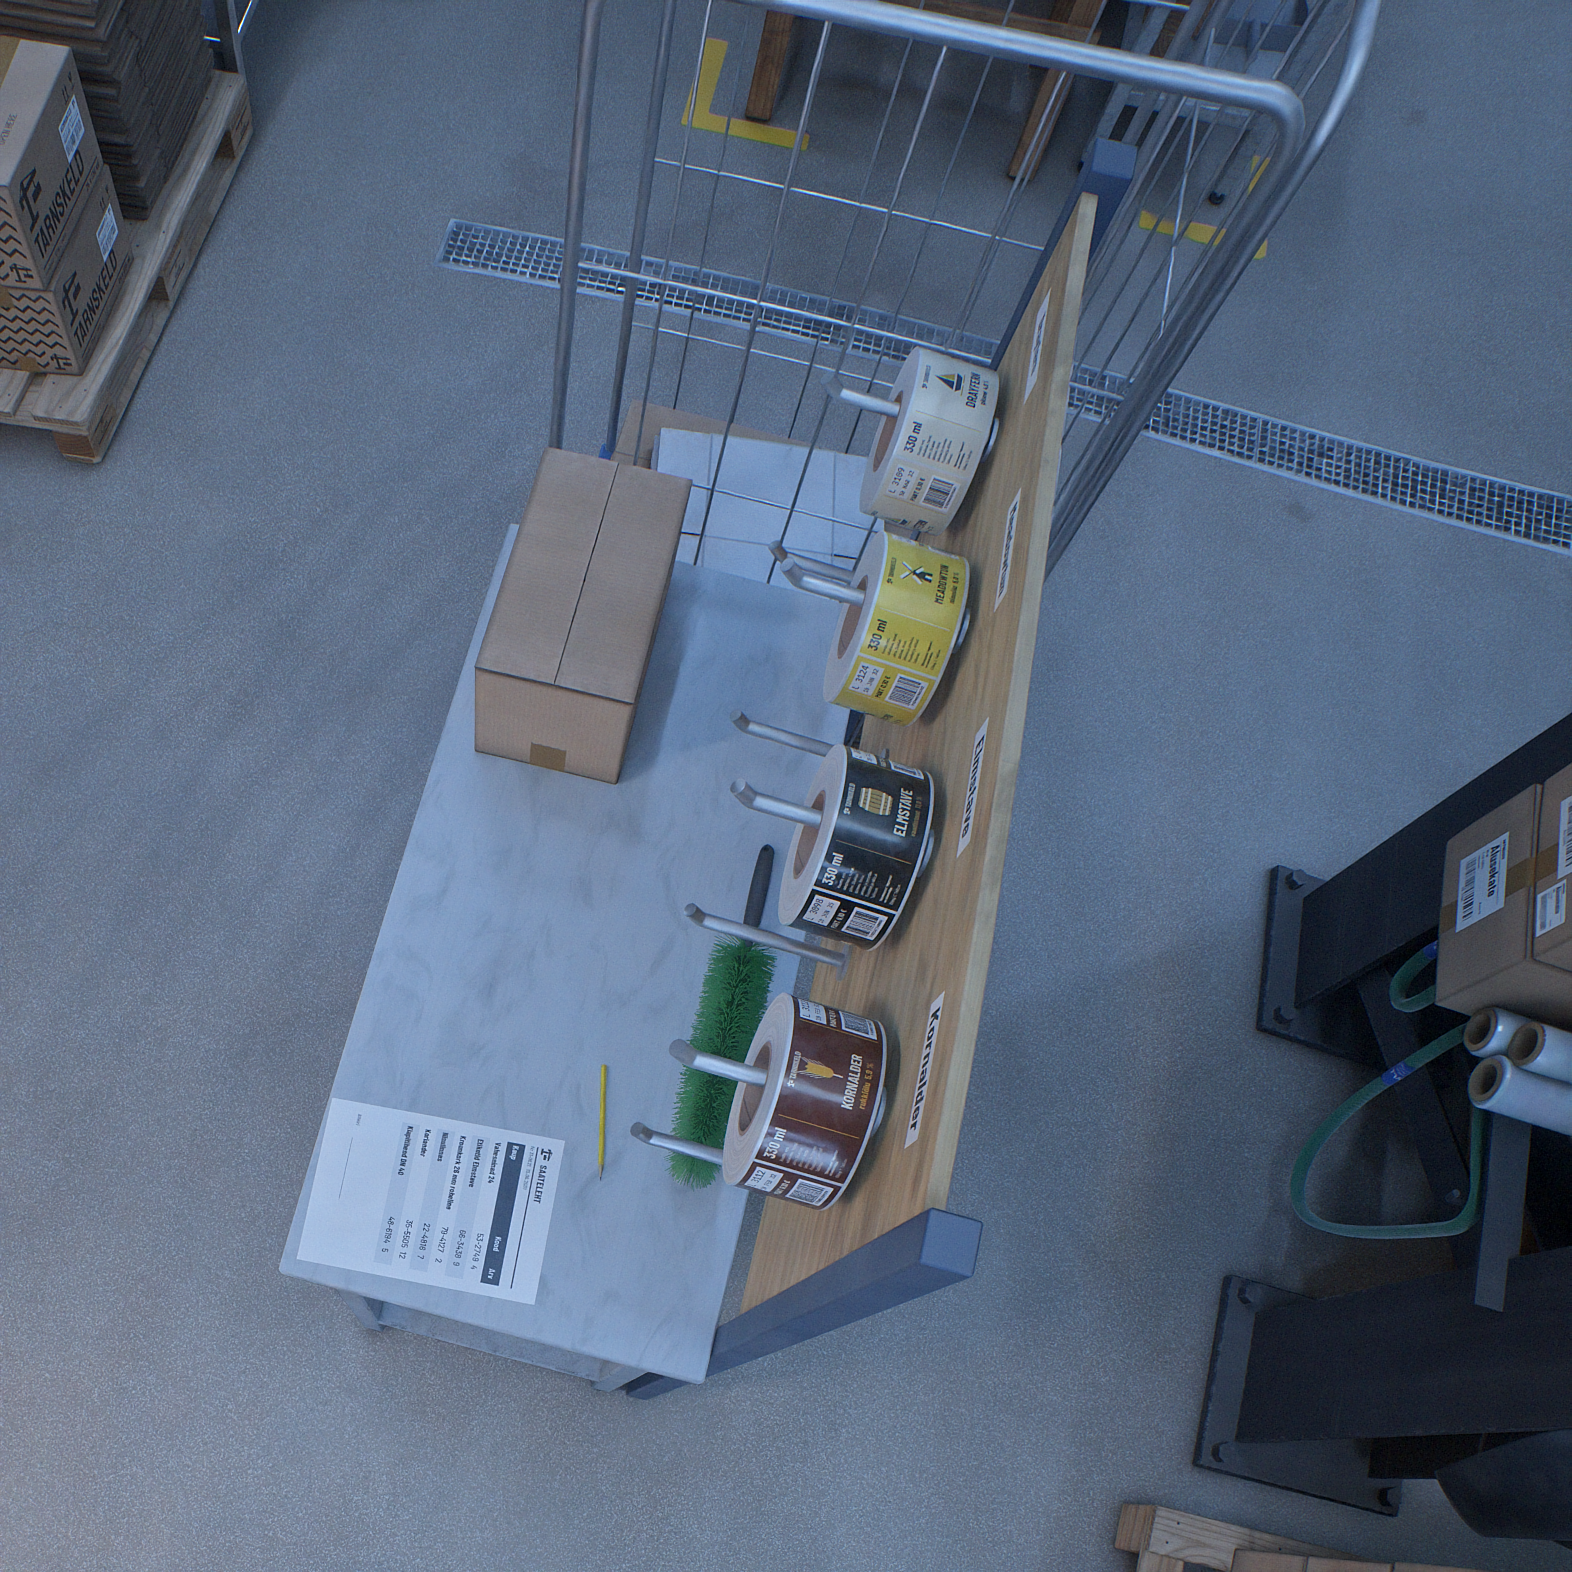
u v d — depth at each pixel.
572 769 1.666
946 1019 0.904
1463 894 1.755
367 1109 1.611
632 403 2.368
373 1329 2.442
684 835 1.666
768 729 1.372
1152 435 2.777
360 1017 1.631
